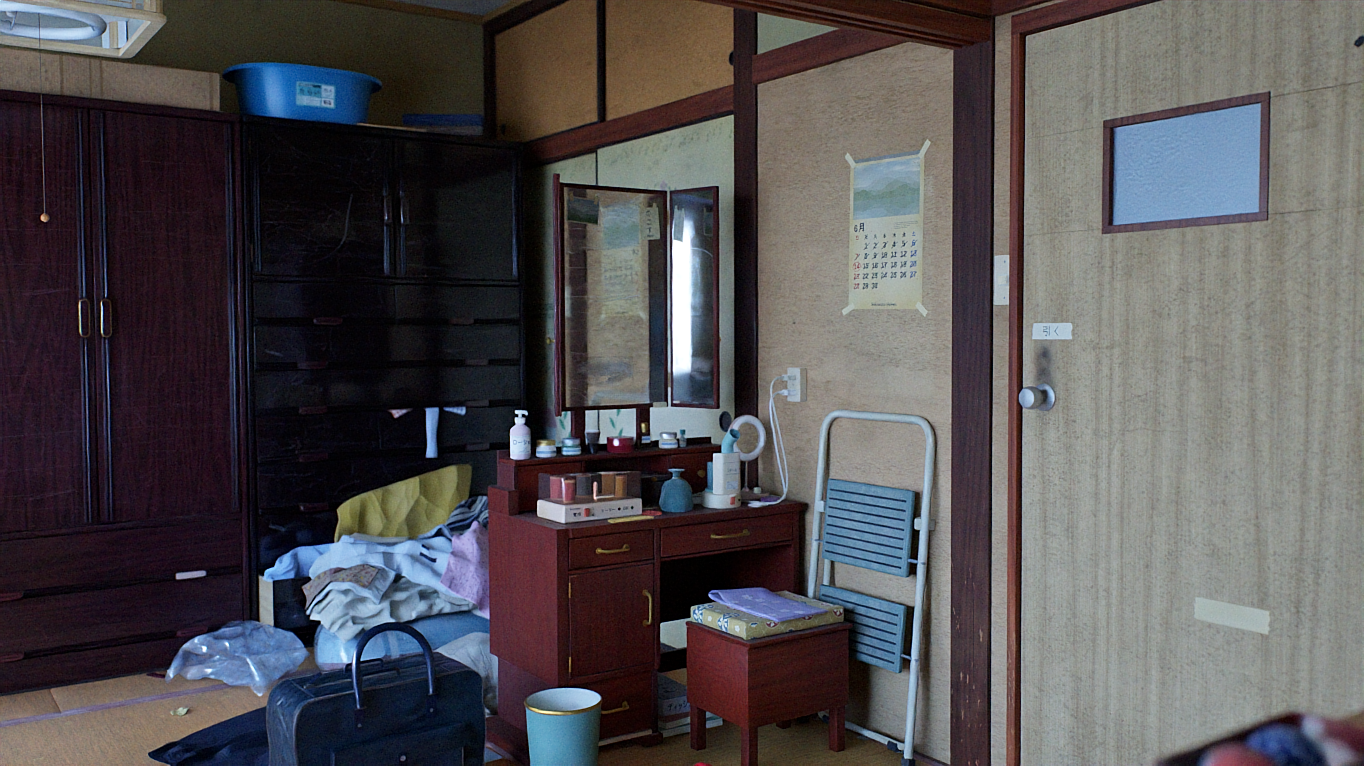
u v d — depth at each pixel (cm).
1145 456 245.5
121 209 367.5
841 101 318.3
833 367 323.8
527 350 485.0
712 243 335.1
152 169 372.3
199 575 382.3
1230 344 229.5
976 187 278.8
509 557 308.7
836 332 322.4
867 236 311.2
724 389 367.4
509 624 309.8
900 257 301.4
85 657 365.9
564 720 261.6
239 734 315.8
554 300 307.7
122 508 370.3
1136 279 246.1
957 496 286.3
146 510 374.3
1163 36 239.7
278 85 400.3
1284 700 222.7
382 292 416.2
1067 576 262.4
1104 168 251.4
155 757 298.4
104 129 364.2
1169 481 241.1
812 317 330.4
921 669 299.4
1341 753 104.7
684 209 341.7
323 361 405.0
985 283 277.3
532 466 316.4
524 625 302.5
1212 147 233.2
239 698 348.3
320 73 405.5
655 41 400.5
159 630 377.7
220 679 368.0
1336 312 212.9
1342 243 211.8
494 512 315.6
